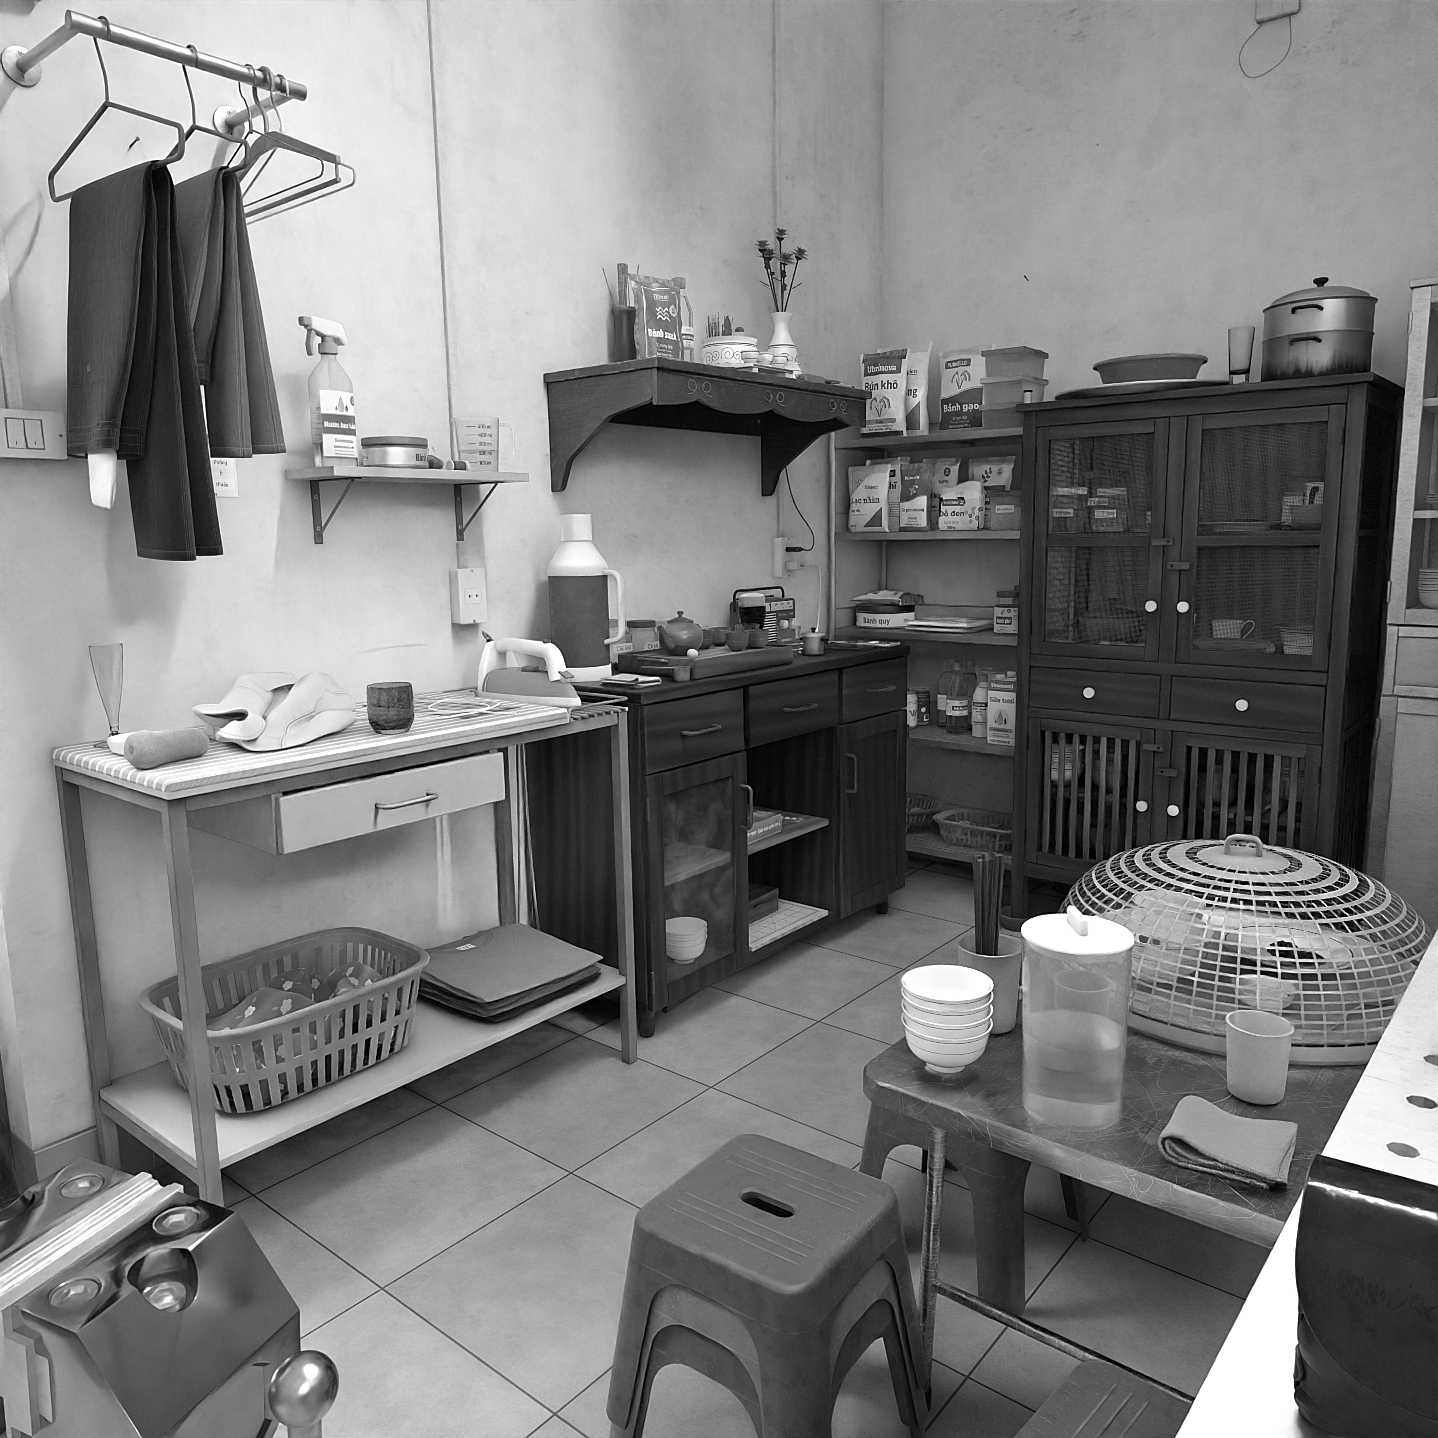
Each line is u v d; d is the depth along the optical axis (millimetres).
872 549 3830
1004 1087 1394
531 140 2546
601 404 2539
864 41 3526
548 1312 1669
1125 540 2882
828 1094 2299
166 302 1630
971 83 3443
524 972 2271
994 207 3449
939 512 3367
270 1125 1823
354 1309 1682
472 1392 1516
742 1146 1460
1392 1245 307
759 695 2708
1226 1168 1194
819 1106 2251
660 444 2966
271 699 1902
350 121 2198
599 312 2755
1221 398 2686
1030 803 3148
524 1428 1453
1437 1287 298
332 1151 2117
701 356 2811
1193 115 3056
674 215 2930
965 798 3791
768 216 3232
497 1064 2453
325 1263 1790
